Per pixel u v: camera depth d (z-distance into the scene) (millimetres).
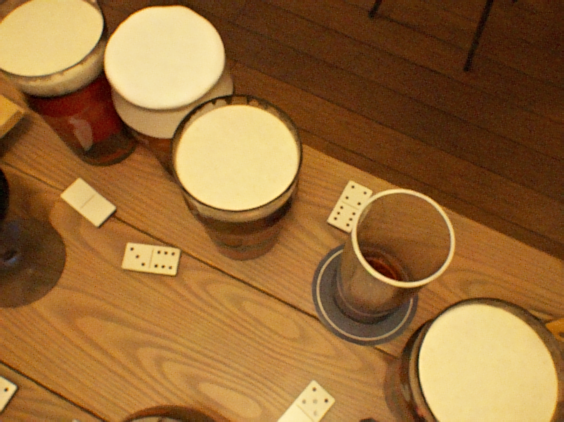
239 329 448
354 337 447
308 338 447
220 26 1829
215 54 365
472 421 294
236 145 356
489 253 481
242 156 352
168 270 457
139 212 486
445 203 1598
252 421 421
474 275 473
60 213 483
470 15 1883
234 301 457
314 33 1830
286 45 1807
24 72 372
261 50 1795
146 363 435
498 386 301
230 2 1872
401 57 1802
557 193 1622
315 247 478
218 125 362
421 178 1628
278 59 1783
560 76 1792
